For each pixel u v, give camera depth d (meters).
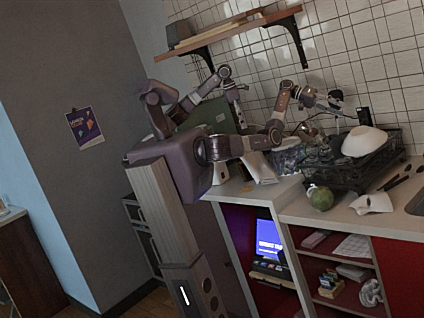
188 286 1.692
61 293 3.633
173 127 2.027
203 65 2.882
